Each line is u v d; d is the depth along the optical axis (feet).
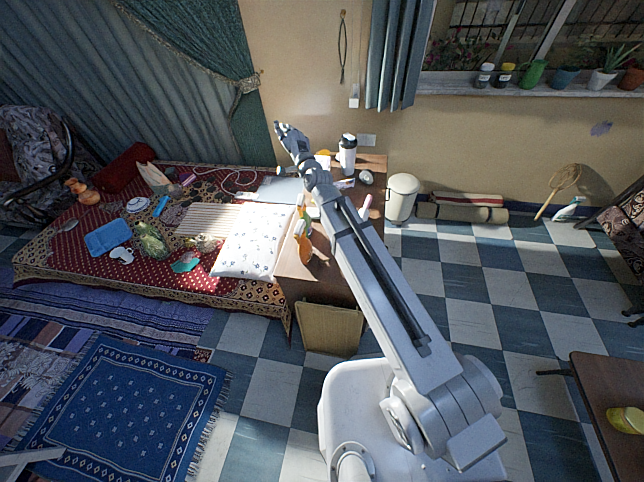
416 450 1.156
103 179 5.794
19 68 5.870
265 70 5.118
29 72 5.784
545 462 3.701
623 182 5.659
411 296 1.463
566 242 6.122
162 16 4.251
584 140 5.085
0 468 3.446
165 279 4.530
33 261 4.995
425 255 6.122
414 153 6.033
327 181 2.027
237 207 5.506
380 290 1.478
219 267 4.291
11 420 4.423
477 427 1.158
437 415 1.153
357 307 3.603
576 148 5.242
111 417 4.355
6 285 6.277
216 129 6.124
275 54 4.846
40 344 5.260
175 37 4.458
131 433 4.193
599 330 4.809
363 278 1.514
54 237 5.369
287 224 4.827
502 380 4.385
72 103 6.376
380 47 3.999
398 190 5.934
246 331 5.196
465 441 1.132
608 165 5.409
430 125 5.413
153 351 5.024
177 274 4.582
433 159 6.071
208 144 6.669
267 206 5.115
